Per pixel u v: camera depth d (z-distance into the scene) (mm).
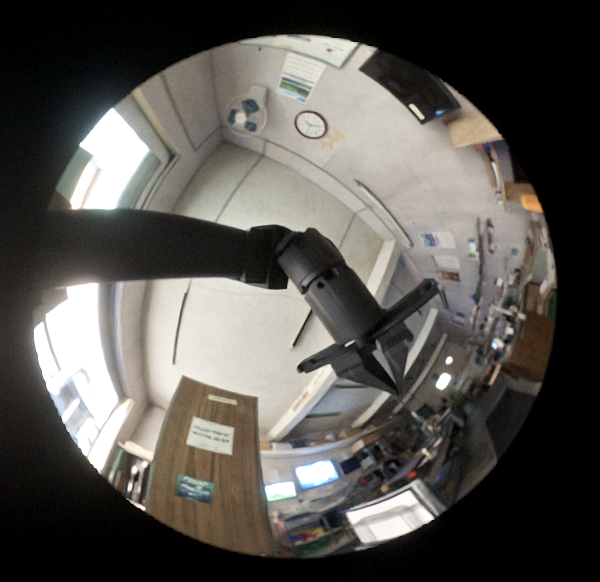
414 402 5025
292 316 1754
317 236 120
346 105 323
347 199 1462
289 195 1391
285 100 381
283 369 1918
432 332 3475
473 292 1107
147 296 1164
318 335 1933
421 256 1562
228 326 1559
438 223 858
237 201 1259
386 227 1533
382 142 511
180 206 1069
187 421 365
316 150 891
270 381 1915
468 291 1206
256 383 1859
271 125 680
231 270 122
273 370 1877
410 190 785
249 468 301
